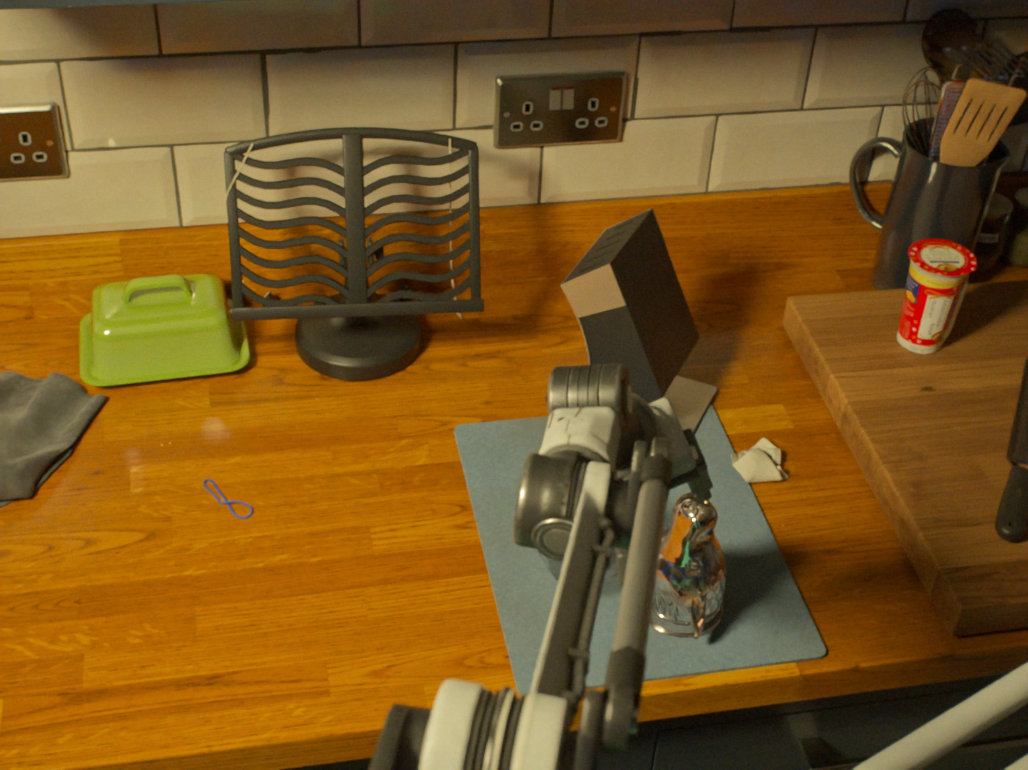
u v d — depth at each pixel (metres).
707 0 1.536
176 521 1.376
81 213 1.551
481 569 1.344
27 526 1.362
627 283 1.411
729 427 1.521
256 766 1.198
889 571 1.366
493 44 1.523
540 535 0.824
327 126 1.543
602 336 1.437
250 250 1.612
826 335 1.579
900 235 1.663
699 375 1.588
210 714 1.201
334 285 1.497
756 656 1.271
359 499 1.411
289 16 1.457
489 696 0.616
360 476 1.437
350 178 1.470
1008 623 1.297
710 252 1.739
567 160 1.628
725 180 1.687
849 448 1.490
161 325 1.506
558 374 0.915
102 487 1.408
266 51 1.479
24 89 1.452
